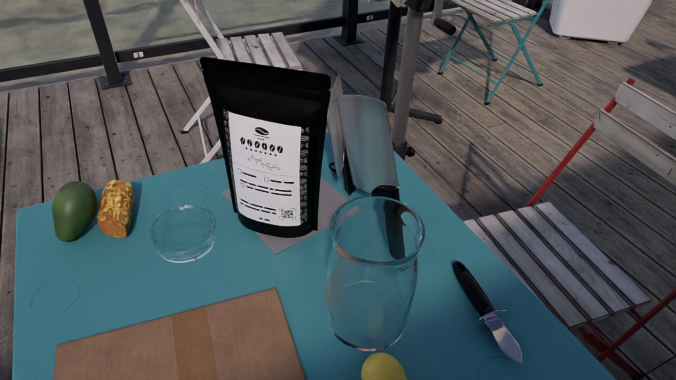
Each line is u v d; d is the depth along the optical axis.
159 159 2.142
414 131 2.375
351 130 0.662
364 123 0.638
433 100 2.615
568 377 0.610
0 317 1.497
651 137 2.393
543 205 1.285
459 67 2.934
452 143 2.302
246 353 0.618
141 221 0.803
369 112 0.622
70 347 0.618
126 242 0.766
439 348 0.636
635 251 1.791
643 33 3.440
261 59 1.907
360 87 2.706
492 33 3.367
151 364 0.603
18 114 2.390
